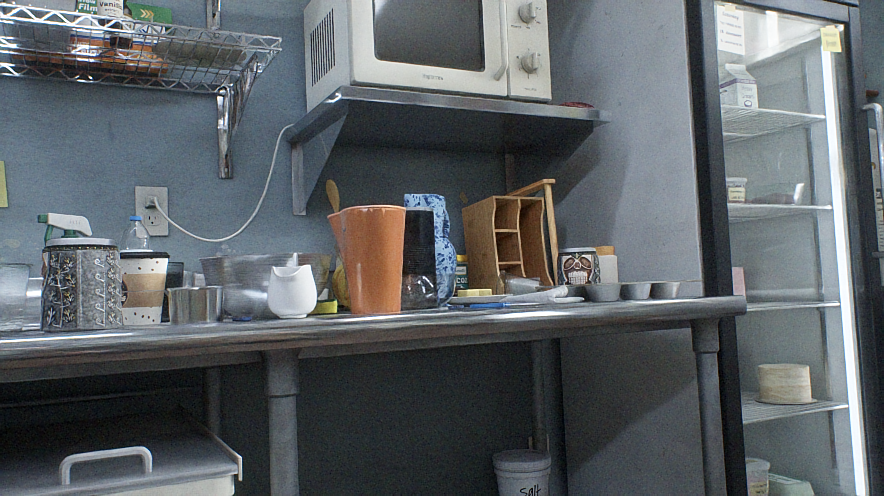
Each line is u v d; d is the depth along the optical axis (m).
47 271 0.934
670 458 1.755
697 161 1.670
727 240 1.643
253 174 1.815
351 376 1.889
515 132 1.864
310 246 1.866
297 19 1.897
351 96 1.485
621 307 1.313
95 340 0.926
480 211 1.909
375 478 1.897
